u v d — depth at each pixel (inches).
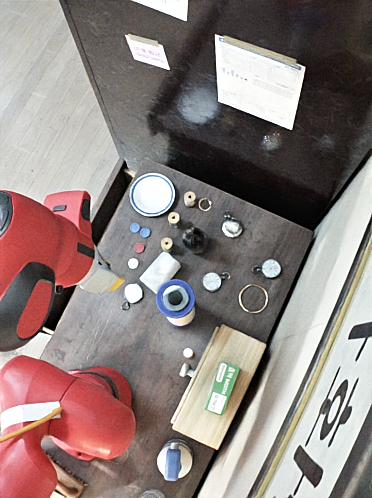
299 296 42.55
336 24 25.11
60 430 32.64
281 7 25.89
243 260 49.82
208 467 48.75
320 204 48.41
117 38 36.65
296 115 35.67
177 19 31.21
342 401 14.44
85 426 32.30
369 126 32.48
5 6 95.95
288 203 52.05
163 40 34.27
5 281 22.24
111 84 44.68
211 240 50.38
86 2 33.63
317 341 25.85
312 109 33.95
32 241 22.68
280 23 27.19
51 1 95.56
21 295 22.43
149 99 44.20
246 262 49.77
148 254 50.34
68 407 32.65
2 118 90.12
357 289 19.44
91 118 89.24
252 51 30.92
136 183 51.37
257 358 41.99
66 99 90.32
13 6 95.82
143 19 32.83
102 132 88.54
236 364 41.95
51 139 88.70
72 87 90.82
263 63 31.59
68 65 91.91
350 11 23.71
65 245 25.15
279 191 50.23
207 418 41.09
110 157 87.44
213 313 48.83
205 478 46.35
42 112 89.97
